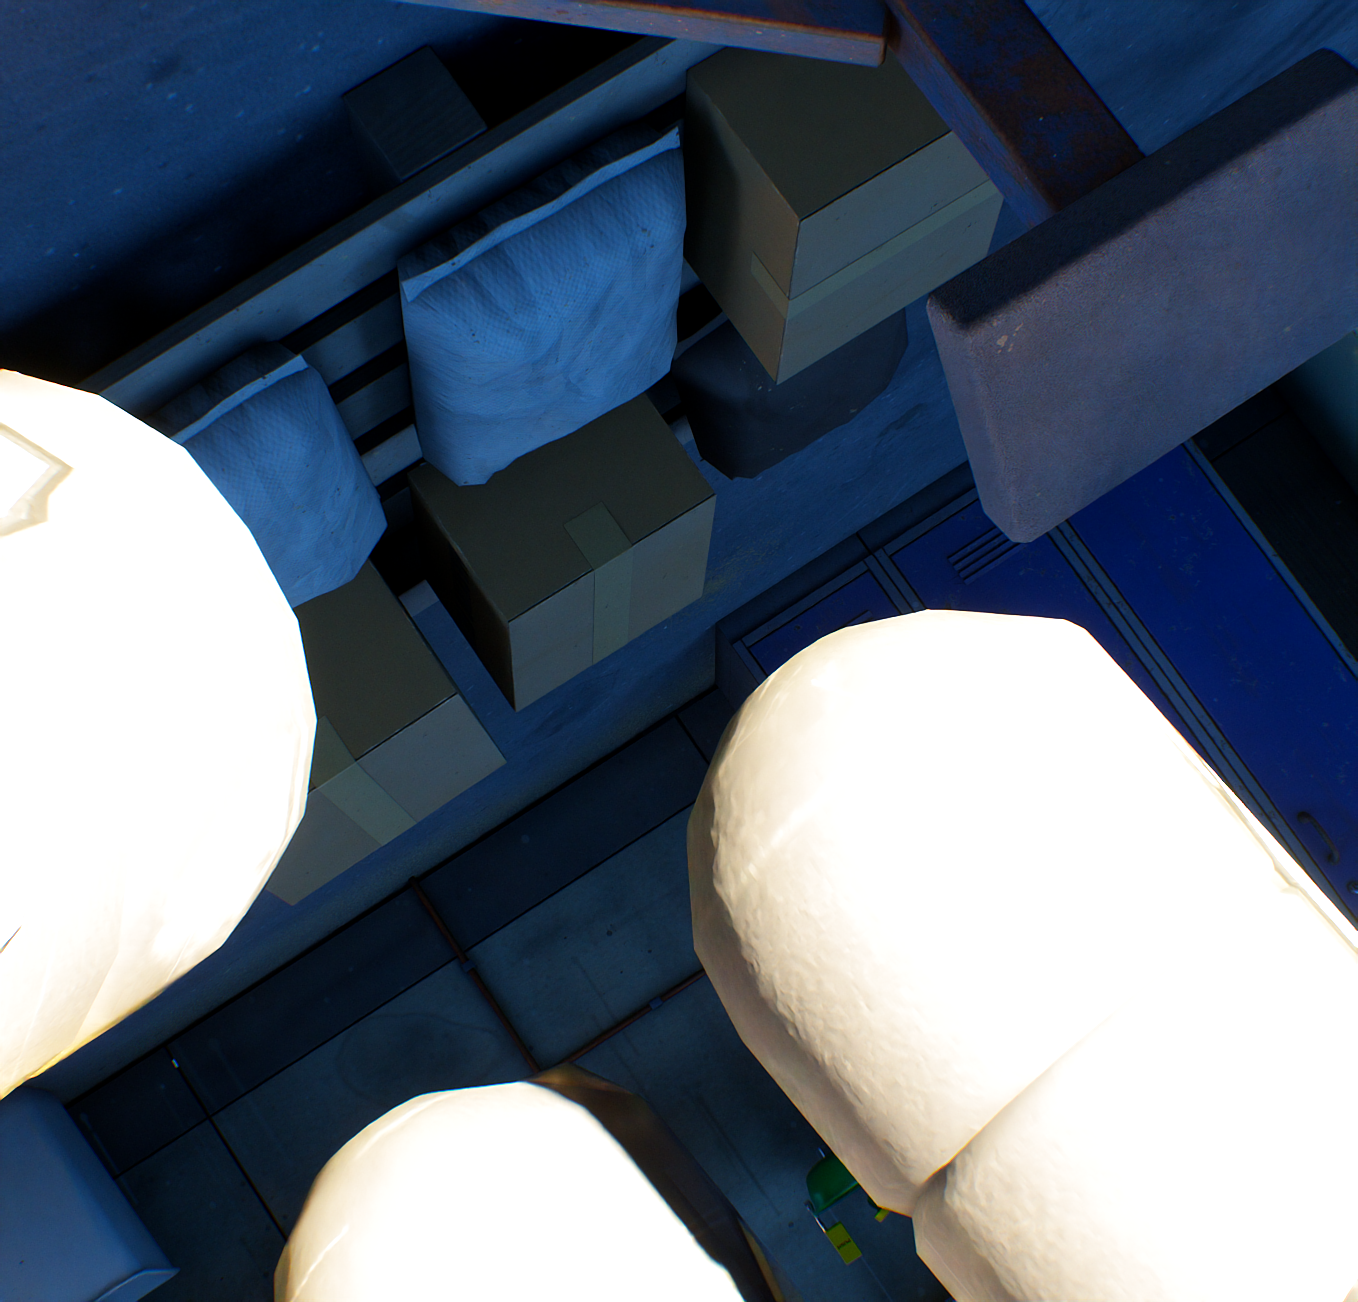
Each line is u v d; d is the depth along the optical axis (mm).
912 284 2851
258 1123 5259
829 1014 80
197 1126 5259
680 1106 5259
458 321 2482
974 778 79
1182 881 78
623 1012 5305
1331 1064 76
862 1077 80
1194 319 1245
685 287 3036
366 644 2948
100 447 79
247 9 2238
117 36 2155
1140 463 1290
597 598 3090
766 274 2679
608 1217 90
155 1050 5342
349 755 2923
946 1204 79
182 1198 5226
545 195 2510
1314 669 4988
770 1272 94
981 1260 79
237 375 2467
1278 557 5041
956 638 83
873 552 5054
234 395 2437
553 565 2991
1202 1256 74
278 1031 5303
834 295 2730
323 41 2360
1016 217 3987
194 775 75
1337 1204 74
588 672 4798
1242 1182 75
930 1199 80
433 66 2464
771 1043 83
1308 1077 76
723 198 2663
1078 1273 76
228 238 2576
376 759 2957
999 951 77
